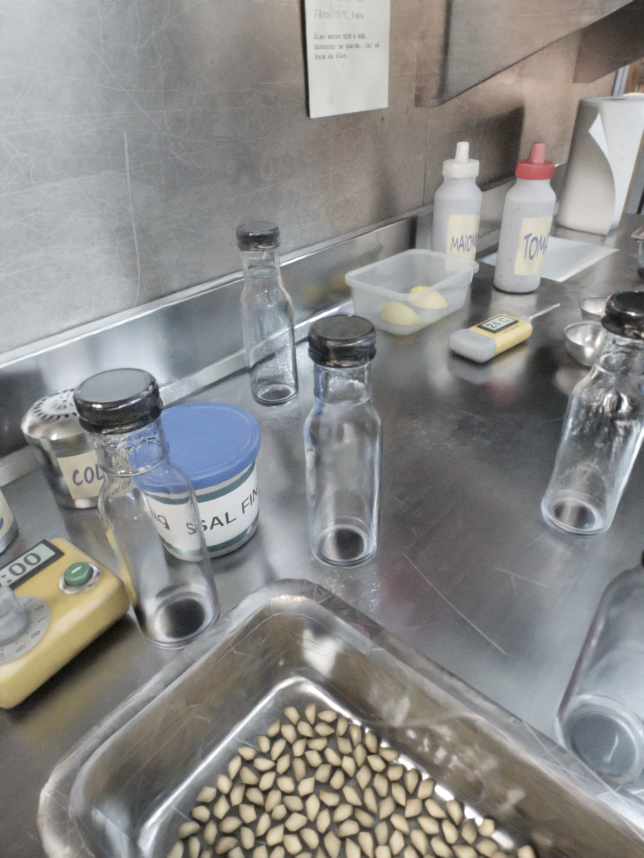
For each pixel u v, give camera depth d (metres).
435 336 0.716
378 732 0.300
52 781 0.228
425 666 0.266
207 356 0.631
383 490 0.471
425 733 0.274
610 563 0.398
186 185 0.559
